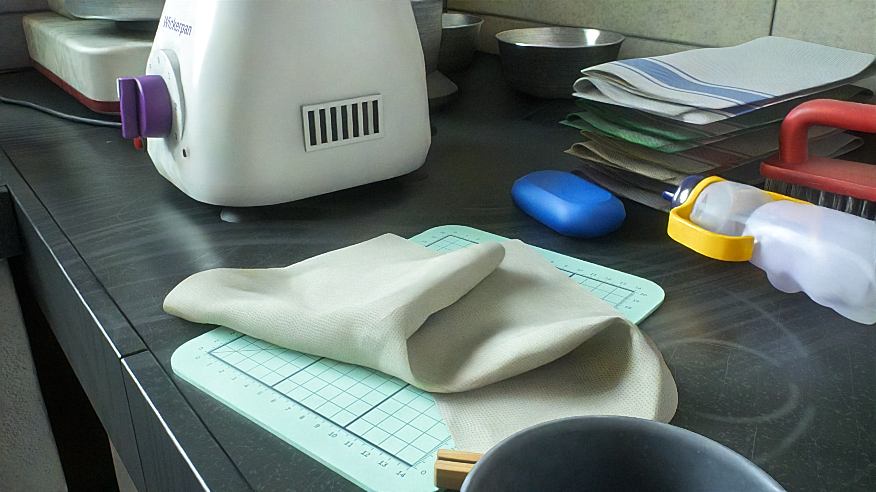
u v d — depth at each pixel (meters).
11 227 0.647
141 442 0.402
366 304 0.368
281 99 0.542
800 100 0.678
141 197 0.618
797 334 0.410
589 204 0.521
